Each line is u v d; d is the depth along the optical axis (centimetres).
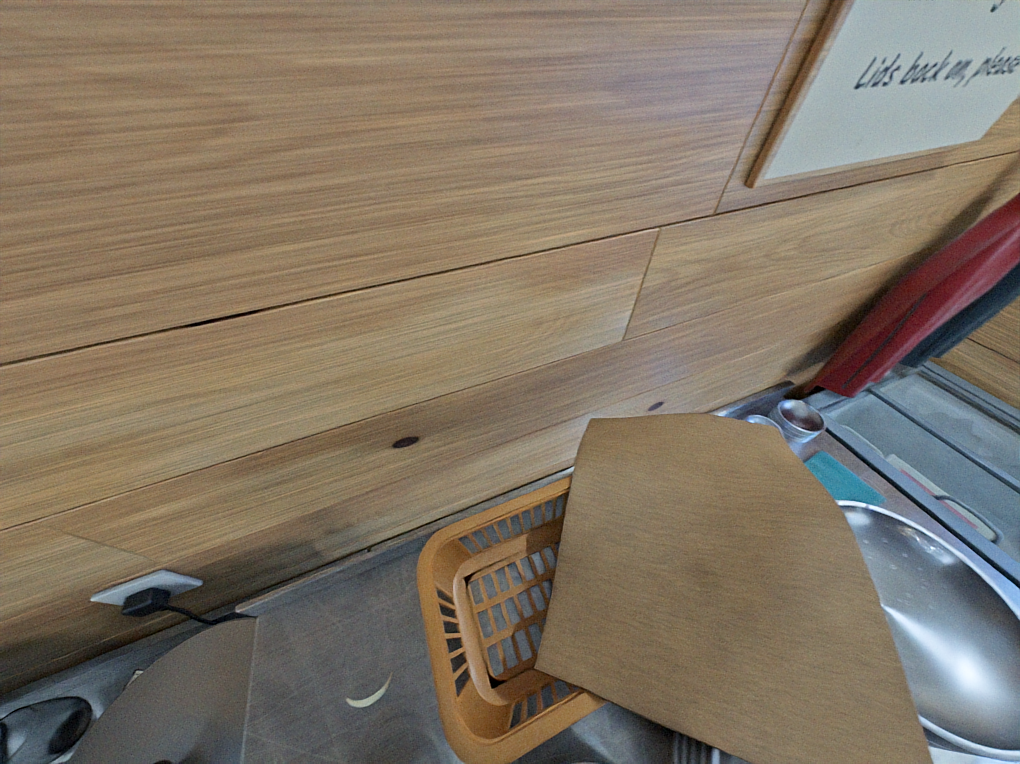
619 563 27.2
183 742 35.0
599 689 21.6
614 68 24.7
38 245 19.8
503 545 32.4
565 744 23.8
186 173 20.0
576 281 38.3
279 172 21.6
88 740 36.4
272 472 41.4
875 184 46.9
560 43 22.5
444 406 45.2
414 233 27.6
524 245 32.3
